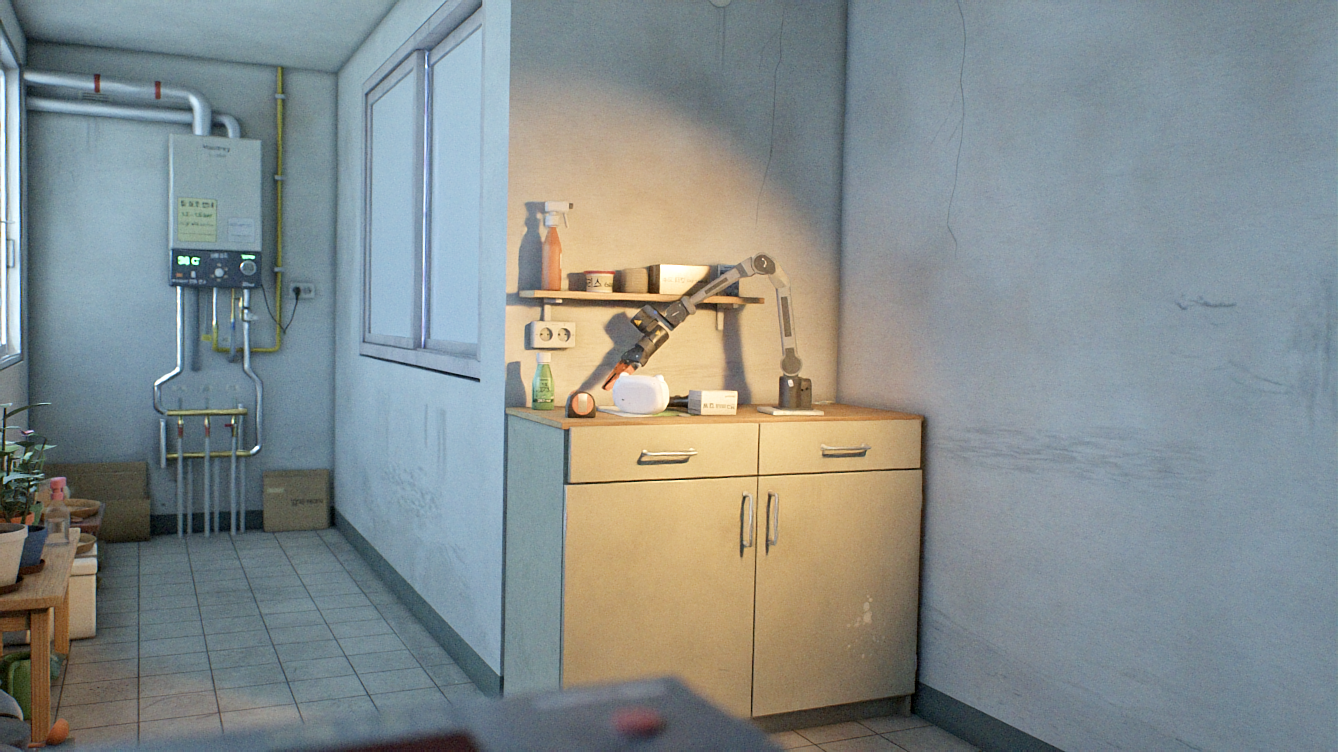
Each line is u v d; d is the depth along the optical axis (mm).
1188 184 2346
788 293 3040
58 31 4937
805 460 2944
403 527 4252
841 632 3021
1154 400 2425
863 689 3062
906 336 3209
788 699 2961
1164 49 2401
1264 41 2188
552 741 492
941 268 3069
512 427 3043
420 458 3995
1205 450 2309
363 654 3614
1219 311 2279
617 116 3173
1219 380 2279
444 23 3758
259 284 5330
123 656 3536
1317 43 2089
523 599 2955
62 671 3378
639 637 2768
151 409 5390
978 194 2934
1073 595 2635
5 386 4295
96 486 5270
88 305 5253
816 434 2954
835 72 3469
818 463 2962
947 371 3046
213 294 5479
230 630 3849
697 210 3295
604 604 2723
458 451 3519
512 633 3042
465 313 3748
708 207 3309
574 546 2682
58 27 4866
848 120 3472
